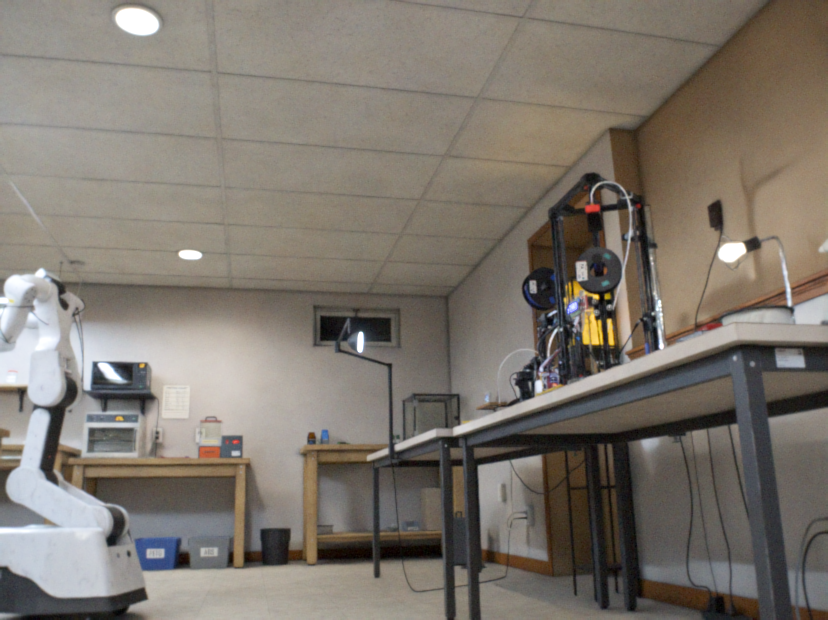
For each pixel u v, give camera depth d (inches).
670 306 132.81
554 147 153.94
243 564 219.26
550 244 185.14
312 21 111.05
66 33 111.35
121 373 231.00
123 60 119.01
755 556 46.98
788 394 77.49
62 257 212.80
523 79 128.34
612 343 138.45
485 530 214.28
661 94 133.97
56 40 112.93
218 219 188.01
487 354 218.17
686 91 129.41
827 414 87.20
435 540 242.27
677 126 132.06
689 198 127.79
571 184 163.08
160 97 130.52
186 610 125.47
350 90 130.45
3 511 215.08
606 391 68.97
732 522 104.11
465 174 165.90
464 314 243.50
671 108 134.15
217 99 131.66
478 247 214.56
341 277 239.77
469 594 108.05
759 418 48.29
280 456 237.93
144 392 219.88
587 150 155.50
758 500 46.97
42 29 110.07
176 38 113.89
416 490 245.12
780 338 48.90
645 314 94.31
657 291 110.28
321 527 218.22
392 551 237.84
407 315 260.29
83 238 198.22
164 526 224.48
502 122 143.11
